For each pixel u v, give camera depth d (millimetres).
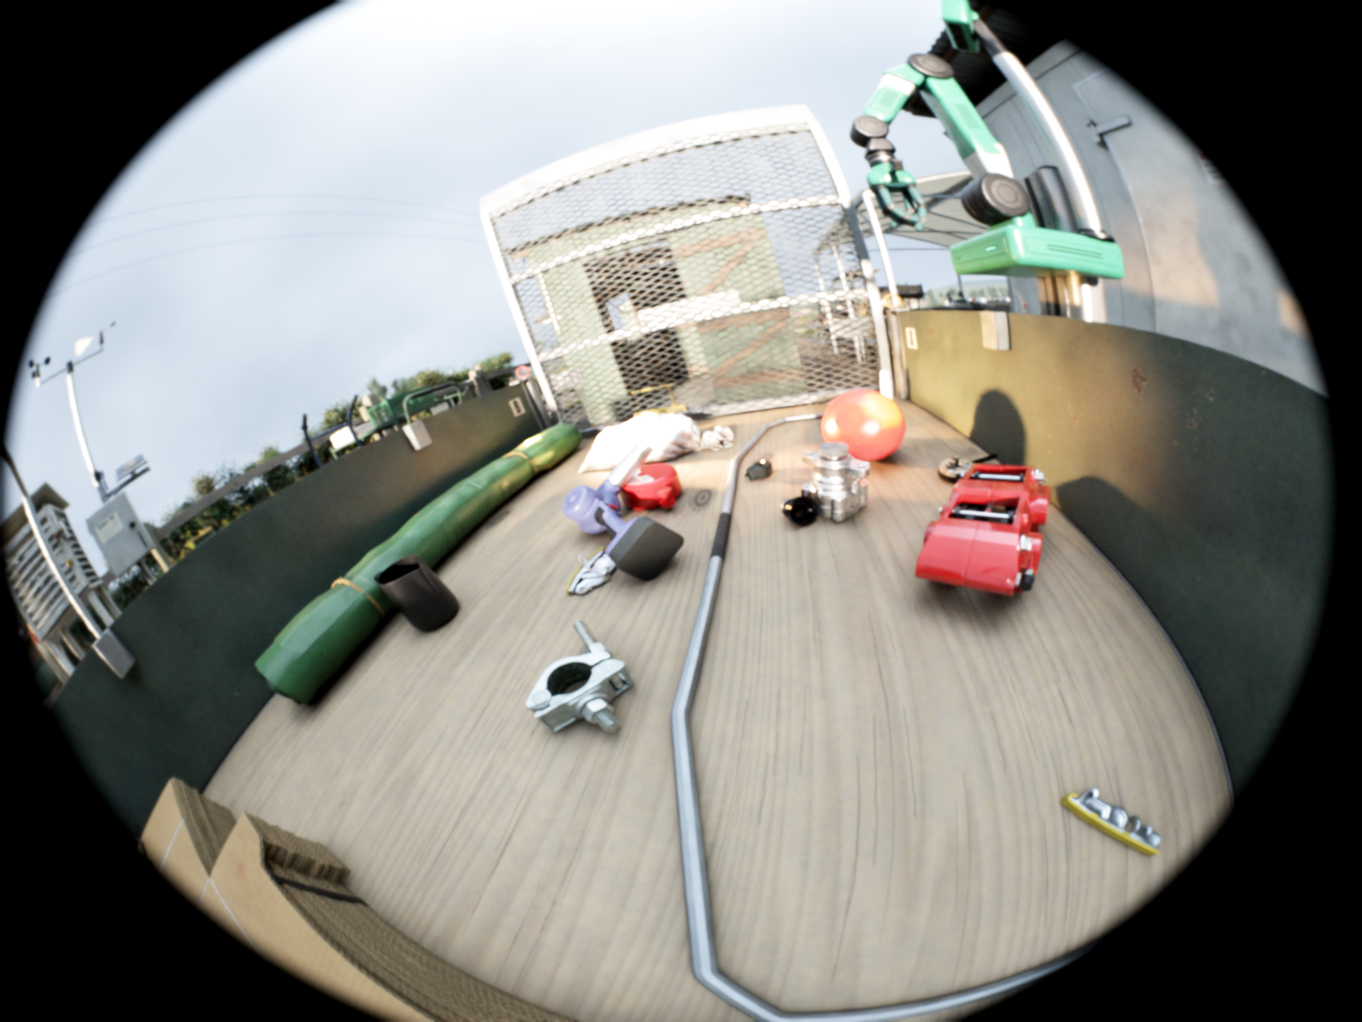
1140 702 103
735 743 246
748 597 409
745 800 195
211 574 293
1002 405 469
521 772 244
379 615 475
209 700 210
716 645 354
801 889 114
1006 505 297
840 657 299
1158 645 129
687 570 485
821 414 944
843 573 402
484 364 12428
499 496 846
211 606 279
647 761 245
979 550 264
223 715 222
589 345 1140
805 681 286
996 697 198
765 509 582
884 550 417
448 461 871
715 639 362
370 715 313
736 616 386
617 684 314
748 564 465
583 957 70
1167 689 89
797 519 502
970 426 609
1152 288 365
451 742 278
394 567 475
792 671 301
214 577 297
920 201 391
